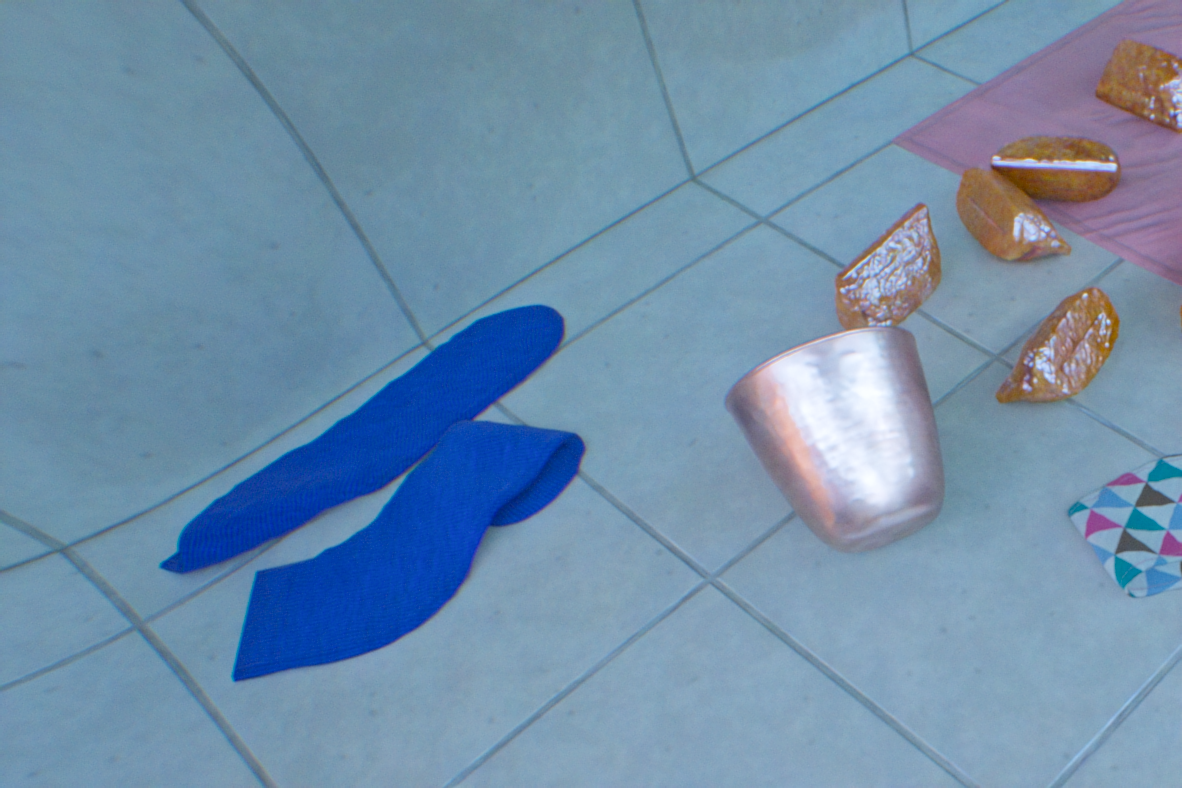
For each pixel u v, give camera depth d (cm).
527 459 55.3
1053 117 74.7
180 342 52.4
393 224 57.4
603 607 51.3
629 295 64.5
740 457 56.8
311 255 54.9
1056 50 80.0
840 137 73.8
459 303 62.9
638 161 67.4
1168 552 51.9
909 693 48.3
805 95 74.7
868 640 50.0
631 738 47.2
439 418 58.1
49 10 45.5
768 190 70.4
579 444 56.9
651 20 62.9
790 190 70.4
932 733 47.2
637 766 46.4
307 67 50.7
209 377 54.1
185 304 51.8
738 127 71.9
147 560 53.3
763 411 47.4
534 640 50.2
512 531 54.1
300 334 56.4
